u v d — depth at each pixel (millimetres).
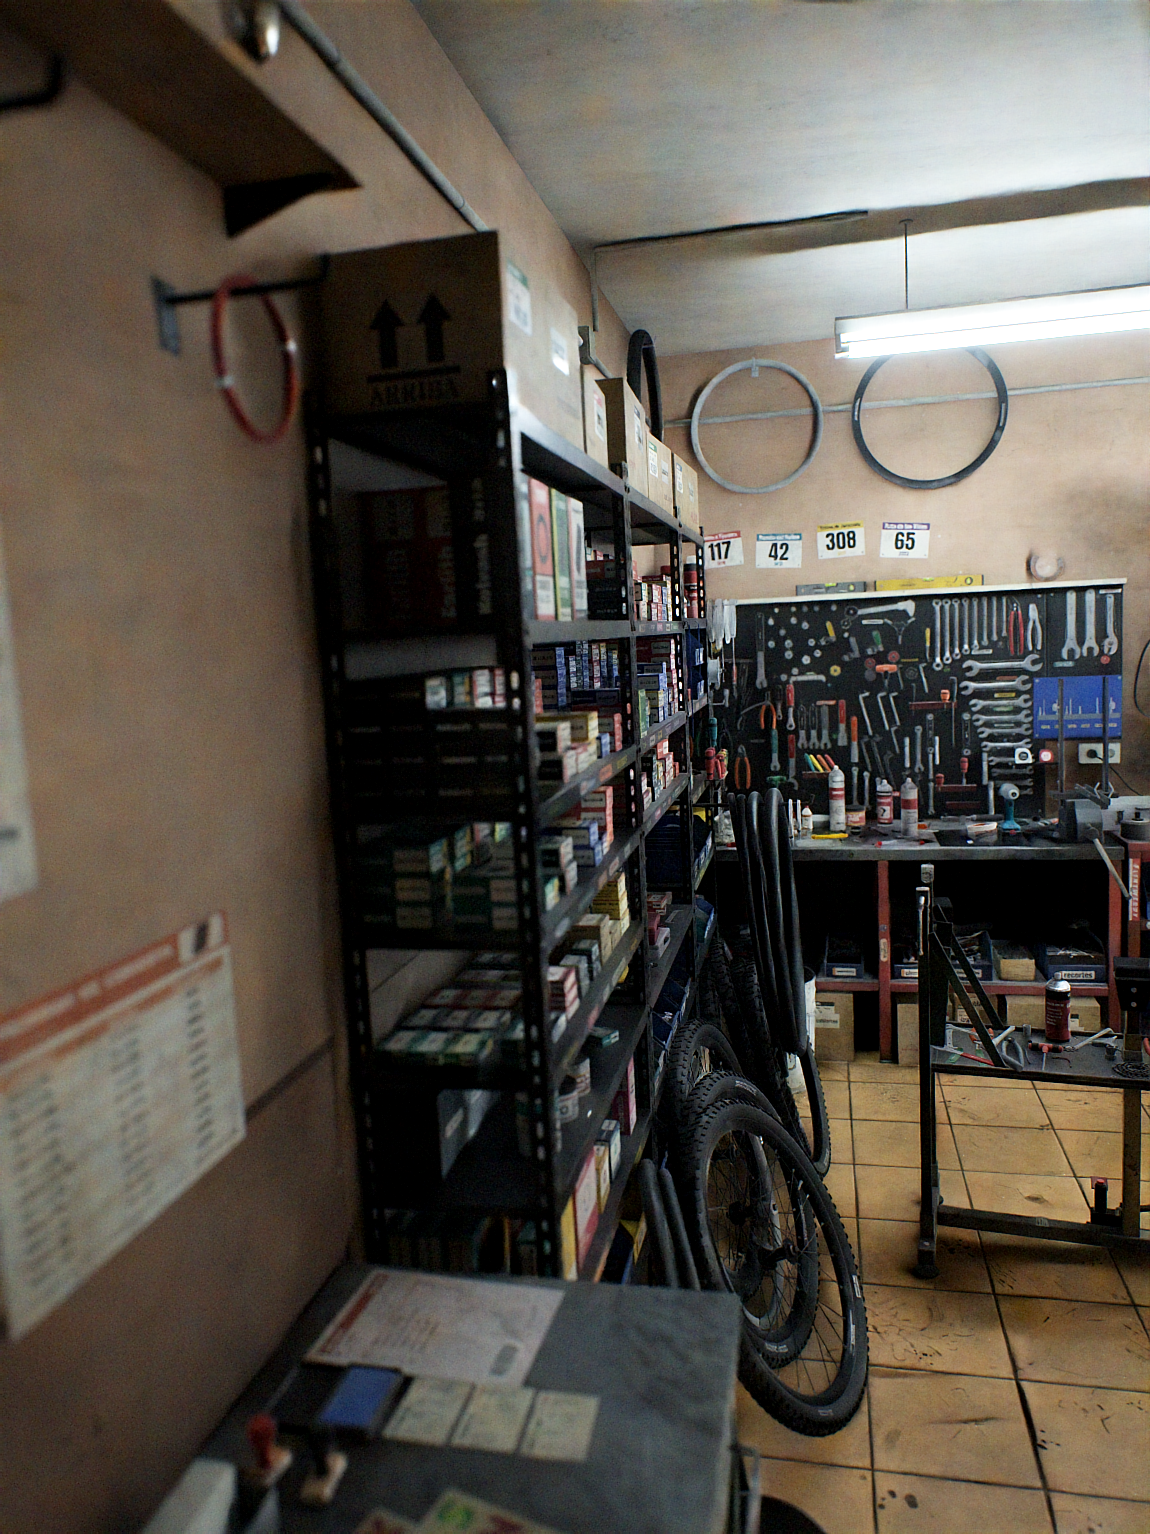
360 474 1814
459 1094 2113
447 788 1694
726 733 5051
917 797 4909
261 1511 1133
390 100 1998
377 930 1748
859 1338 2645
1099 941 4320
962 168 3030
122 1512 1160
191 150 1310
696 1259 2309
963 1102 4074
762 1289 2991
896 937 4651
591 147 2781
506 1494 1203
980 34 2334
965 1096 4124
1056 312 3322
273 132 1275
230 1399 1371
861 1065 4460
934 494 4755
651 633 2803
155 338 1268
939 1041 3012
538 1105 1849
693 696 3823
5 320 1033
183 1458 1270
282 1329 1503
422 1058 1759
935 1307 2875
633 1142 2462
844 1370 2544
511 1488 1211
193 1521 1093
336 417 1611
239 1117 1400
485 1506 1177
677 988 3321
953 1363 2656
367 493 1808
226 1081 1372
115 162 1202
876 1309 2879
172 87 1162
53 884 1079
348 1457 1270
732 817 3437
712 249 3578
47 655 1078
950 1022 3281
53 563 1090
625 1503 1182
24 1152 1027
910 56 2411
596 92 2500
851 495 4831
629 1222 2603
